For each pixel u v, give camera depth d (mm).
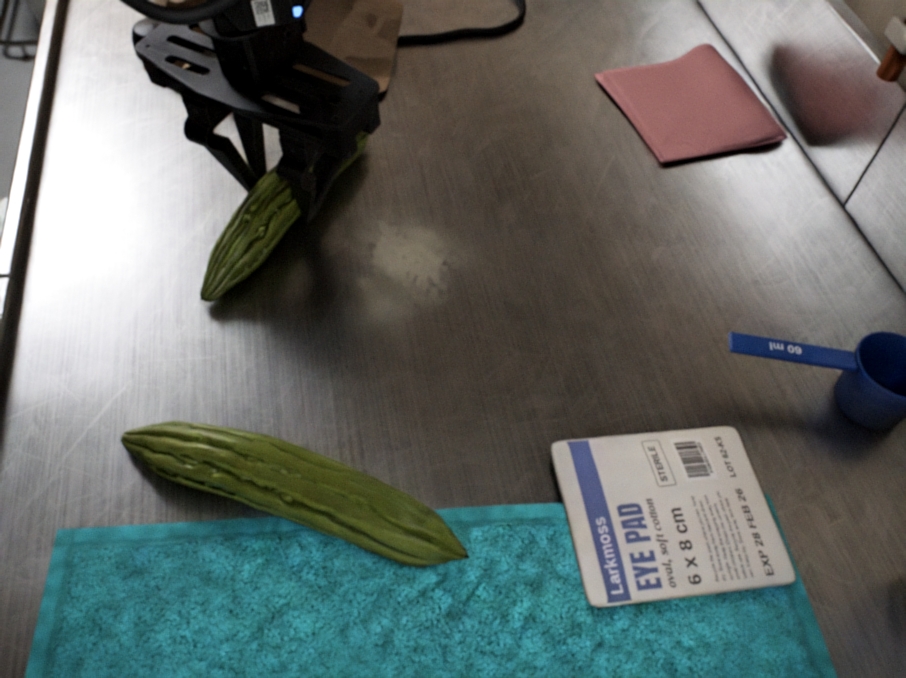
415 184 591
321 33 661
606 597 401
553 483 447
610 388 491
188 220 550
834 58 605
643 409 483
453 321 513
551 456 458
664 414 482
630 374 499
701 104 671
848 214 610
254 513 422
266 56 448
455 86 670
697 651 392
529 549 418
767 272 564
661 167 626
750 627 402
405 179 593
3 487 420
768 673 388
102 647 371
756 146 653
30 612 382
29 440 438
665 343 517
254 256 506
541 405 479
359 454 449
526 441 463
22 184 541
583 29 741
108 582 390
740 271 562
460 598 399
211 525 412
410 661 378
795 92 655
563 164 619
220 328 495
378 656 379
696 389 496
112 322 491
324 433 455
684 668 387
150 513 417
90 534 404
